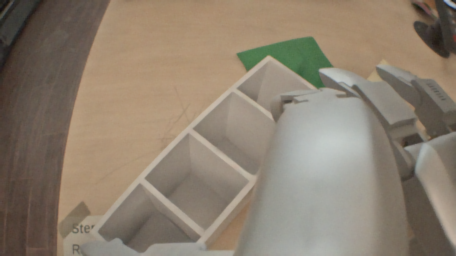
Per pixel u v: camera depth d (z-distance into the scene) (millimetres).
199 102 302
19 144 1186
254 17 346
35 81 1284
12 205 1112
